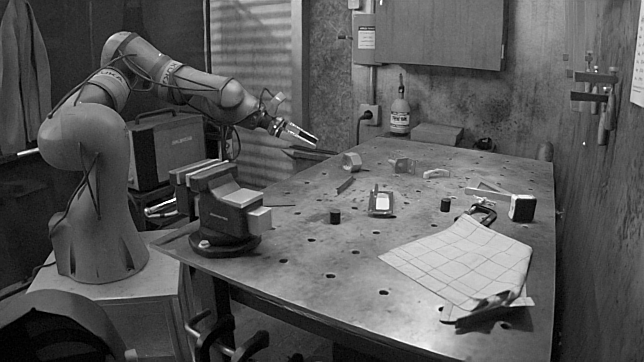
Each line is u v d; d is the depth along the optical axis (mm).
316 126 2503
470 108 1973
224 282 866
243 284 668
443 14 1655
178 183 758
